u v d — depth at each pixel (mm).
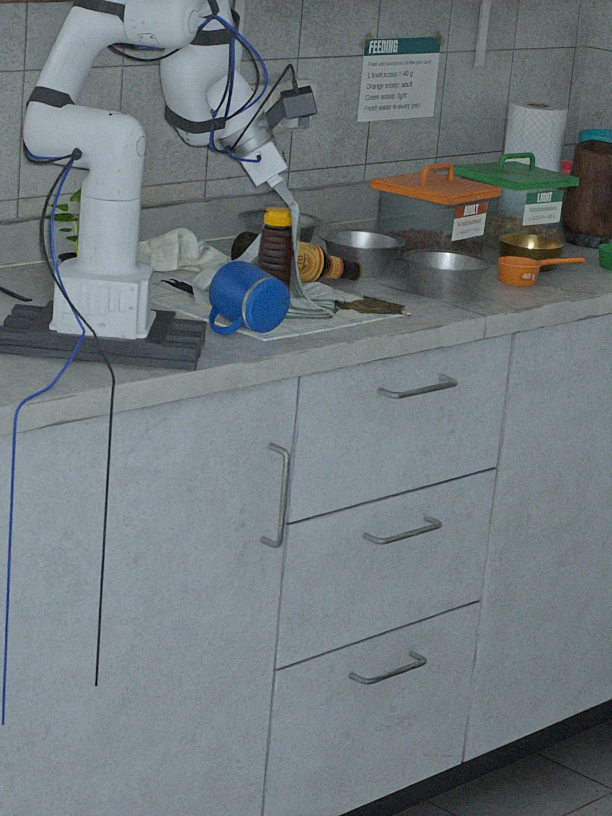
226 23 2742
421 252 3205
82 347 2636
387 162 3713
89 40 2694
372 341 2877
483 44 3806
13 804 2632
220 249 3346
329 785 3117
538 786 3535
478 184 3395
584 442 3376
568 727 3718
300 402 2831
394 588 3103
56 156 2630
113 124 2591
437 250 3224
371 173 3689
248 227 3334
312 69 3506
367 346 2872
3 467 2466
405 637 3157
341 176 3633
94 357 2633
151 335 2647
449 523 3161
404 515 3072
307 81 3409
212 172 3399
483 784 3526
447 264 3219
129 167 2601
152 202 3318
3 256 3097
